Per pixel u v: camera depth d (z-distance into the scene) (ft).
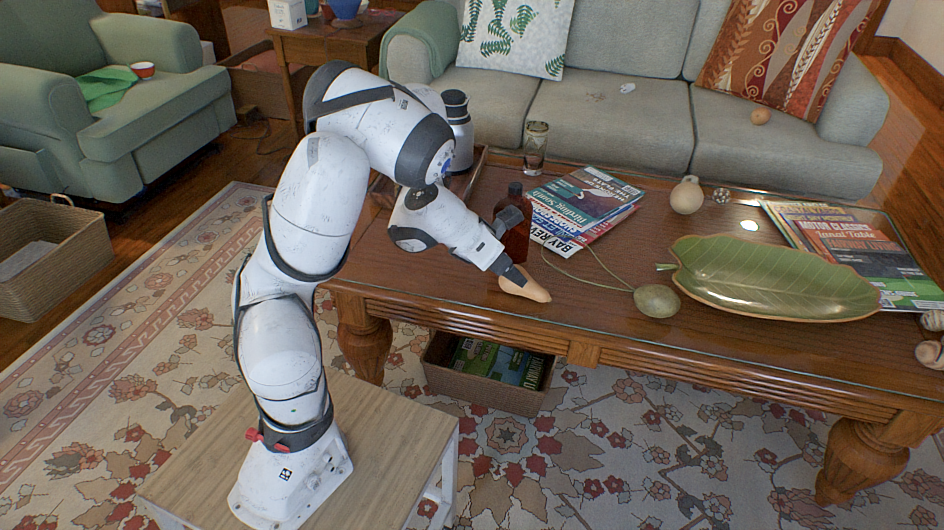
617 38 7.950
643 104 7.273
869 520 4.571
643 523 4.497
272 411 2.824
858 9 6.431
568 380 5.636
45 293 6.103
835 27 6.541
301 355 2.375
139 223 7.602
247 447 3.377
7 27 7.162
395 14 8.936
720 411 5.388
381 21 8.604
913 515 4.615
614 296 4.152
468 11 7.811
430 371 5.187
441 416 3.593
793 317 3.853
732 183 6.962
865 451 4.004
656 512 4.573
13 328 6.008
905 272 4.326
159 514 3.245
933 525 4.553
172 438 4.986
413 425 3.533
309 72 10.305
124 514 4.436
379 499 3.142
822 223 4.881
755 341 3.826
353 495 3.157
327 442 3.094
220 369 5.620
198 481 3.196
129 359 5.689
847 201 6.717
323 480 3.185
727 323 3.958
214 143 9.225
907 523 4.560
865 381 3.560
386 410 3.617
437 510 4.088
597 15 7.883
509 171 5.601
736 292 4.116
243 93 10.126
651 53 7.938
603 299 4.122
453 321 4.319
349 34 8.041
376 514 3.074
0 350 5.760
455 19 8.418
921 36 12.965
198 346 5.854
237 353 2.484
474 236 3.531
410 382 5.559
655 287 3.843
